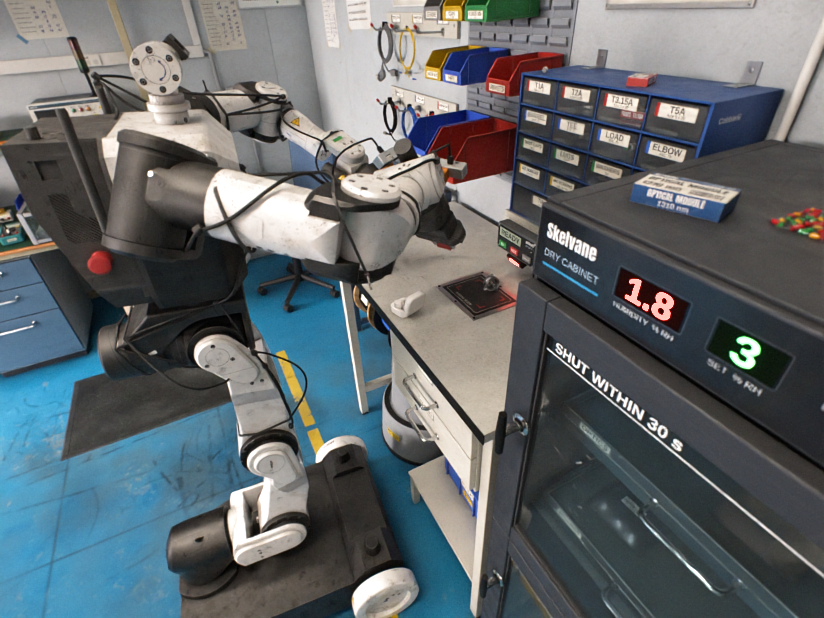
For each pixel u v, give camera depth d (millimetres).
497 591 1046
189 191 533
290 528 1276
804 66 686
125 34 2320
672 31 863
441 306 1149
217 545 1244
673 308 426
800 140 734
